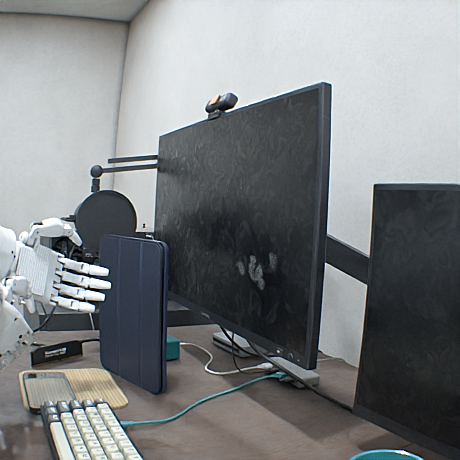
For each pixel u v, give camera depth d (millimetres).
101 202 940
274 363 778
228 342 1013
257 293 685
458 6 748
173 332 1151
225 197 777
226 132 778
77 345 885
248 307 707
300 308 592
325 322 1130
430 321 467
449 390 435
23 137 2713
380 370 529
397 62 915
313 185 573
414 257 492
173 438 589
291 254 612
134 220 978
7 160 2674
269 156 661
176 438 590
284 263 626
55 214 2870
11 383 692
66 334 1037
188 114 1918
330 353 1108
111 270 811
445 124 813
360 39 1014
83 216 923
